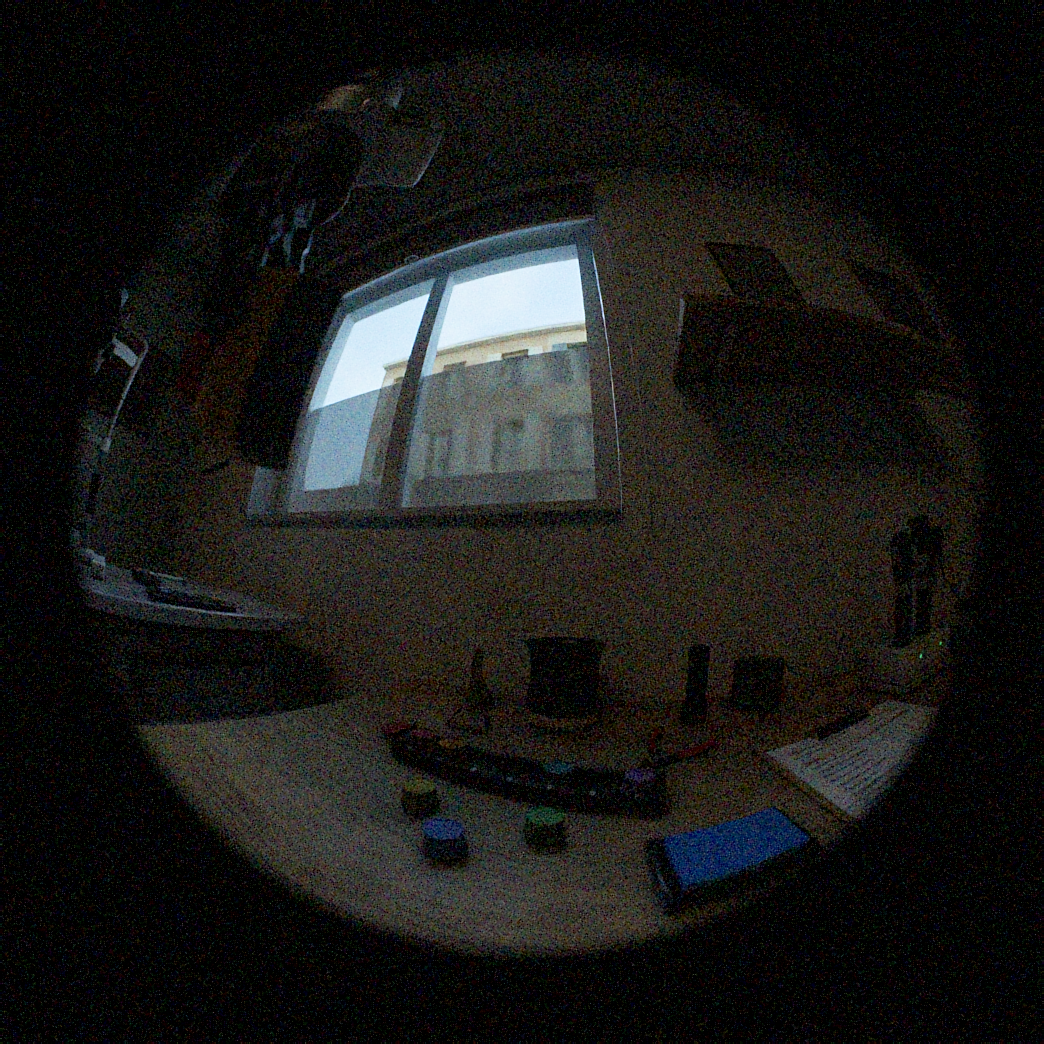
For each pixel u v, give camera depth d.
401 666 0.566
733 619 0.437
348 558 0.668
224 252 0.054
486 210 0.897
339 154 0.081
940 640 0.147
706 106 0.436
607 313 0.657
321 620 0.649
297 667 0.638
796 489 0.455
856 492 0.410
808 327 0.345
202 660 0.342
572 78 0.447
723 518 0.485
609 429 0.720
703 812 0.139
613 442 0.710
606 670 0.473
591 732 0.329
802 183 0.617
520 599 0.543
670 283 0.639
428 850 0.109
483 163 0.937
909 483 0.360
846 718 0.174
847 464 0.428
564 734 0.326
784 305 0.332
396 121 0.089
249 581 0.775
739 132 0.511
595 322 0.816
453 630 0.559
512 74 0.433
